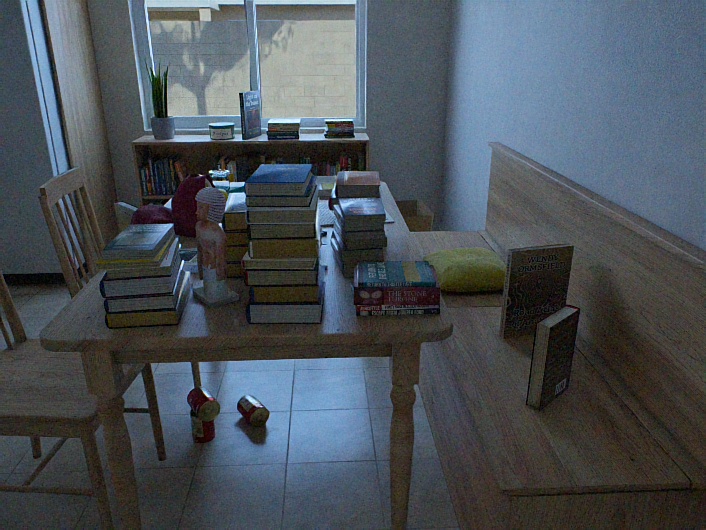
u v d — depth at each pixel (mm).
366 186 1685
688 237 1352
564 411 1457
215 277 1348
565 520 1240
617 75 1660
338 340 1226
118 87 3795
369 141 4000
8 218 3235
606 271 1657
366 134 3895
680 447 1325
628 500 1228
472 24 3220
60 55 3216
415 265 1362
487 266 2154
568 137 1998
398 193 4143
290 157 3981
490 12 2877
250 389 2387
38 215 3237
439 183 4131
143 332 1231
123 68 3755
